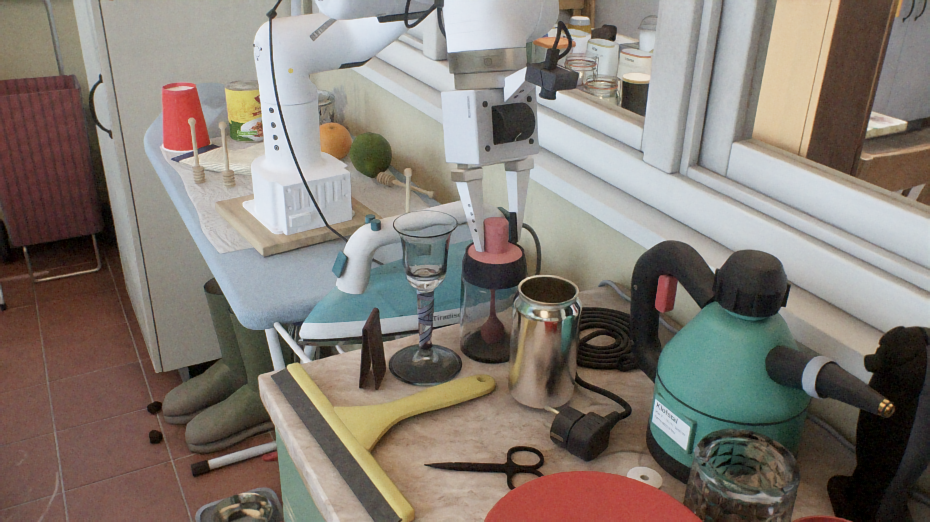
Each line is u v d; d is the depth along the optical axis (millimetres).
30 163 2715
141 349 2512
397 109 1583
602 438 740
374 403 812
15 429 2161
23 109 2637
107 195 3201
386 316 1021
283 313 1021
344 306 1015
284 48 1102
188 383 2222
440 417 794
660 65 938
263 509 1895
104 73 1892
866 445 650
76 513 1897
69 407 2249
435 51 1439
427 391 804
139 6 1868
